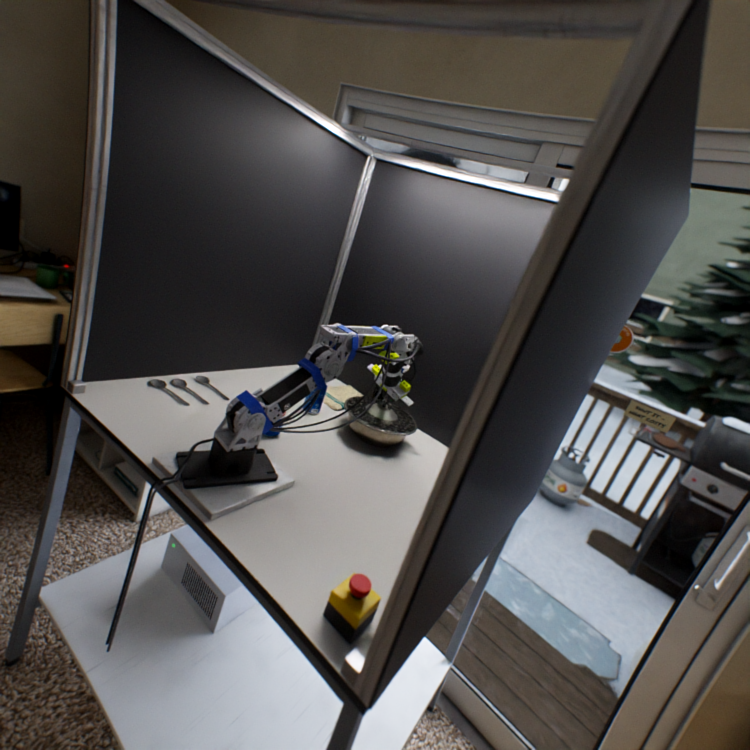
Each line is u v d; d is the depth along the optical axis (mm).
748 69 1169
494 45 1488
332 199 1674
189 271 1344
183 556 1525
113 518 2035
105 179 1068
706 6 453
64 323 1954
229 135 1274
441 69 1592
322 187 1611
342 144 1605
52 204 2518
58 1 2277
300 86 1958
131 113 1084
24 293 2094
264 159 1385
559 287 522
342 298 1870
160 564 1615
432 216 1609
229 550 860
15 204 2291
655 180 664
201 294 1407
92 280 1132
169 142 1165
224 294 1473
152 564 1606
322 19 685
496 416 561
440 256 1600
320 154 1545
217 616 1431
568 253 487
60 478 1289
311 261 1722
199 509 929
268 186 1434
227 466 1005
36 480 2124
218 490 976
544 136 1429
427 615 762
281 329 1751
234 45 2163
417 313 1667
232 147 1293
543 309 510
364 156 1715
